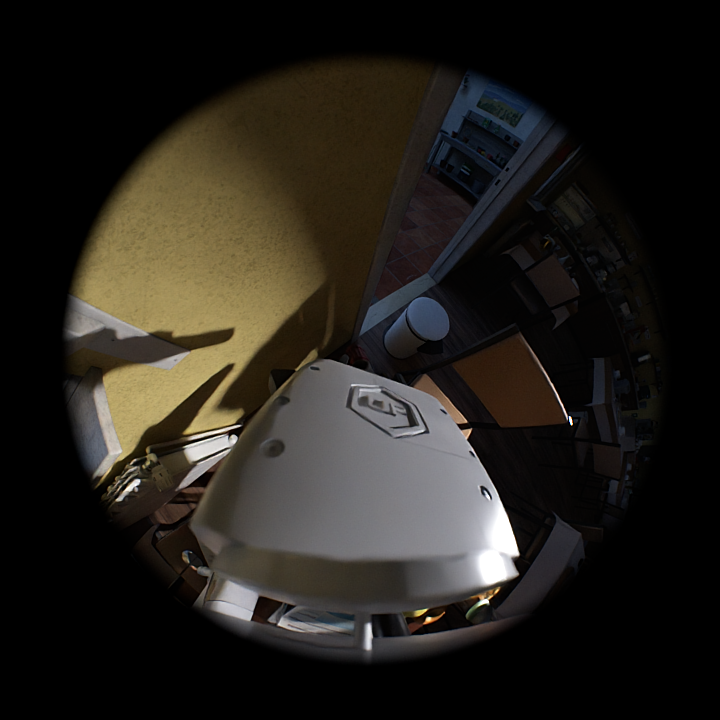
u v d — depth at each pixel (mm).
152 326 138
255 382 551
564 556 309
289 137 92
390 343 1053
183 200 79
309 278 323
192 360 244
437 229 1748
